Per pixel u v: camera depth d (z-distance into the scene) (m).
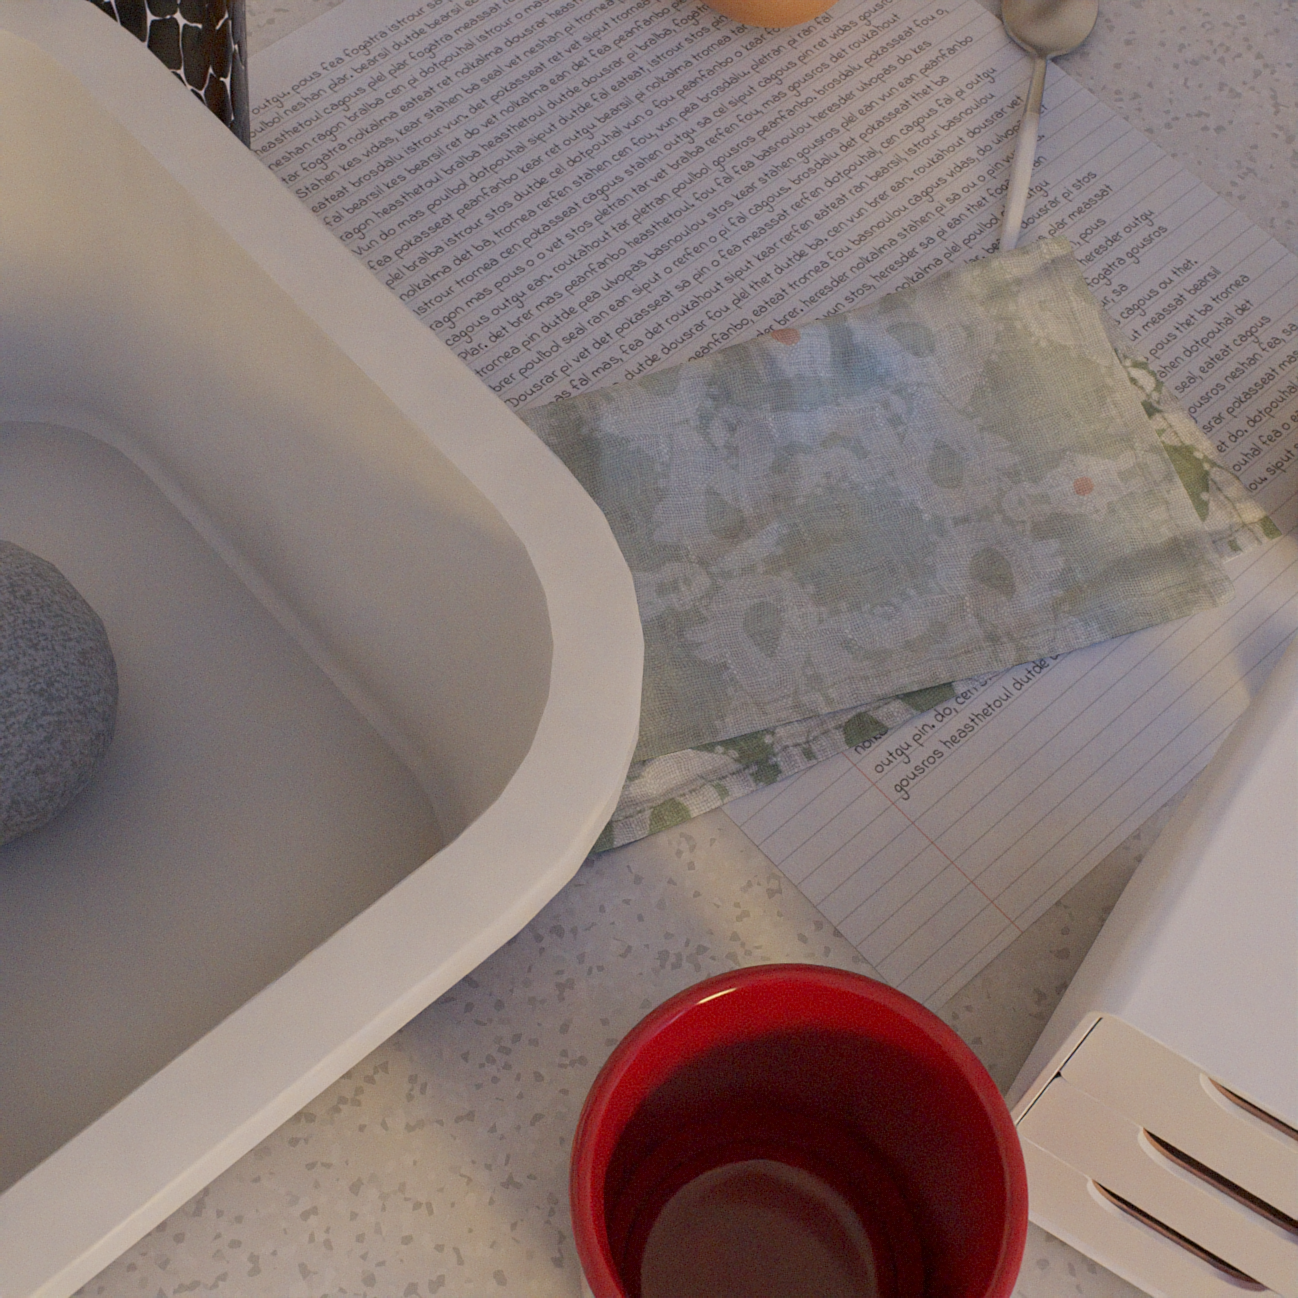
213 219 0.400
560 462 0.376
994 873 0.469
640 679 0.356
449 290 0.542
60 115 0.430
